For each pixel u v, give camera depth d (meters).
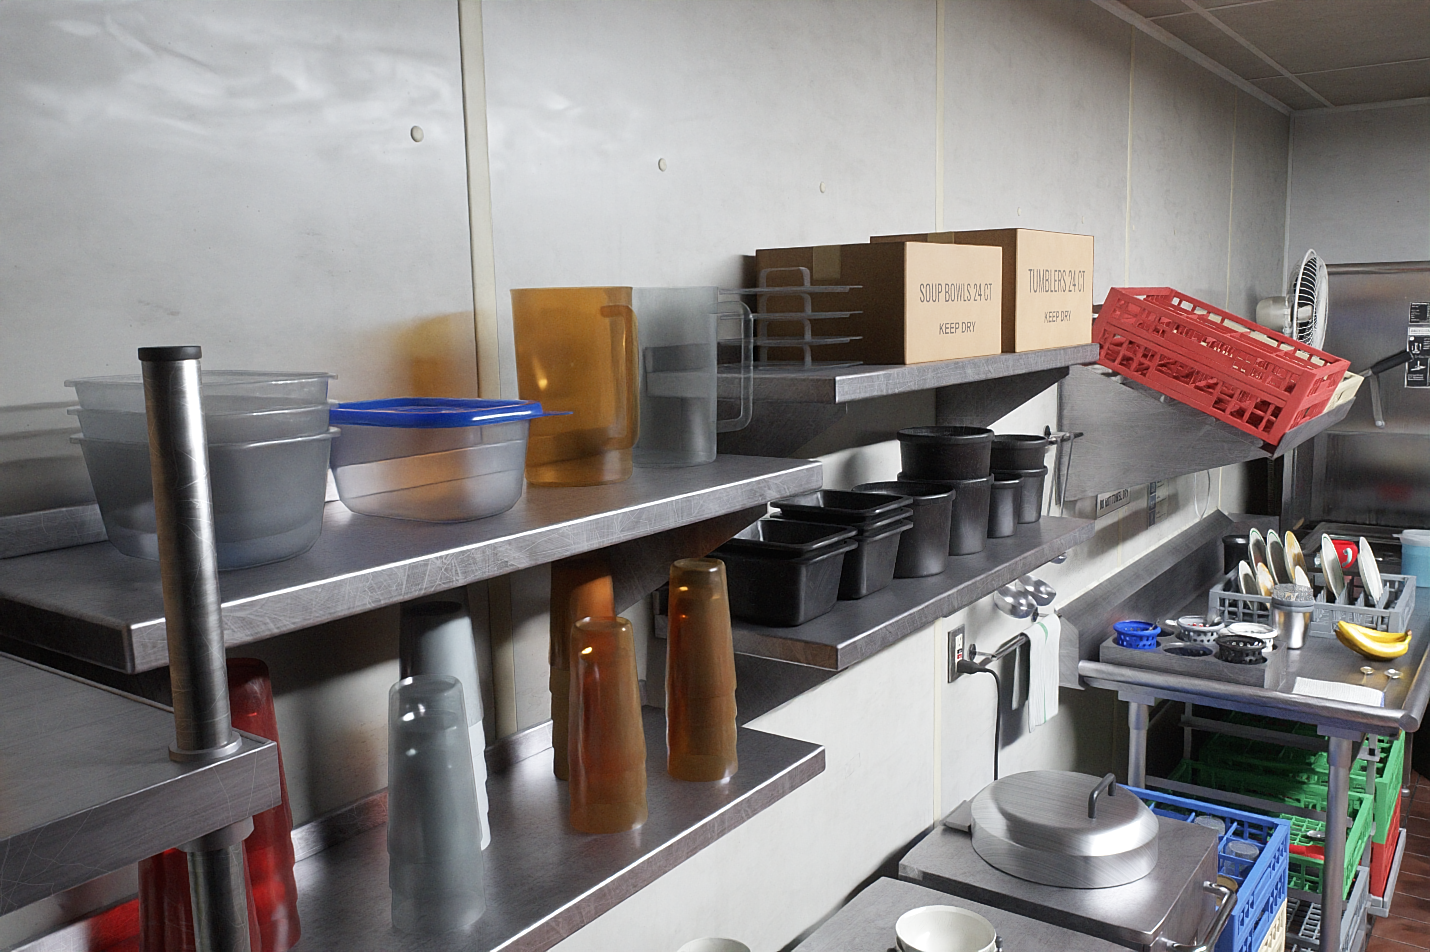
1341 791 2.718
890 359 1.657
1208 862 2.140
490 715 1.420
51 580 0.868
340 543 0.982
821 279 1.707
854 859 2.212
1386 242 4.850
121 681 0.913
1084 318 2.193
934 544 1.835
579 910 1.113
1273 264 4.923
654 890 1.711
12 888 0.485
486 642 1.407
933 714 2.458
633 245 1.579
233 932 0.583
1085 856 1.980
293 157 1.154
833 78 1.967
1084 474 2.933
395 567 0.909
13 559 0.947
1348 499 4.883
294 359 1.170
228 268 1.106
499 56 1.363
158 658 0.759
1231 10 3.177
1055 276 2.043
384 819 1.282
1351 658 3.184
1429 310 4.079
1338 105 4.857
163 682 0.875
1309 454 4.818
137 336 1.040
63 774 0.549
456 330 1.338
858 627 1.569
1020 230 1.901
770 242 1.846
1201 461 2.766
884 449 2.202
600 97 1.507
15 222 0.953
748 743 1.490
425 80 1.279
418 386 1.299
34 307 0.969
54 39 0.968
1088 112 2.981
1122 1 3.051
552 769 1.421
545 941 1.077
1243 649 2.833
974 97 2.423
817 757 1.463
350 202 1.211
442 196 1.308
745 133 1.772
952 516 1.972
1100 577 3.309
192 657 0.559
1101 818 2.044
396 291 1.266
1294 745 3.303
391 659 1.293
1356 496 4.864
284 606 0.832
